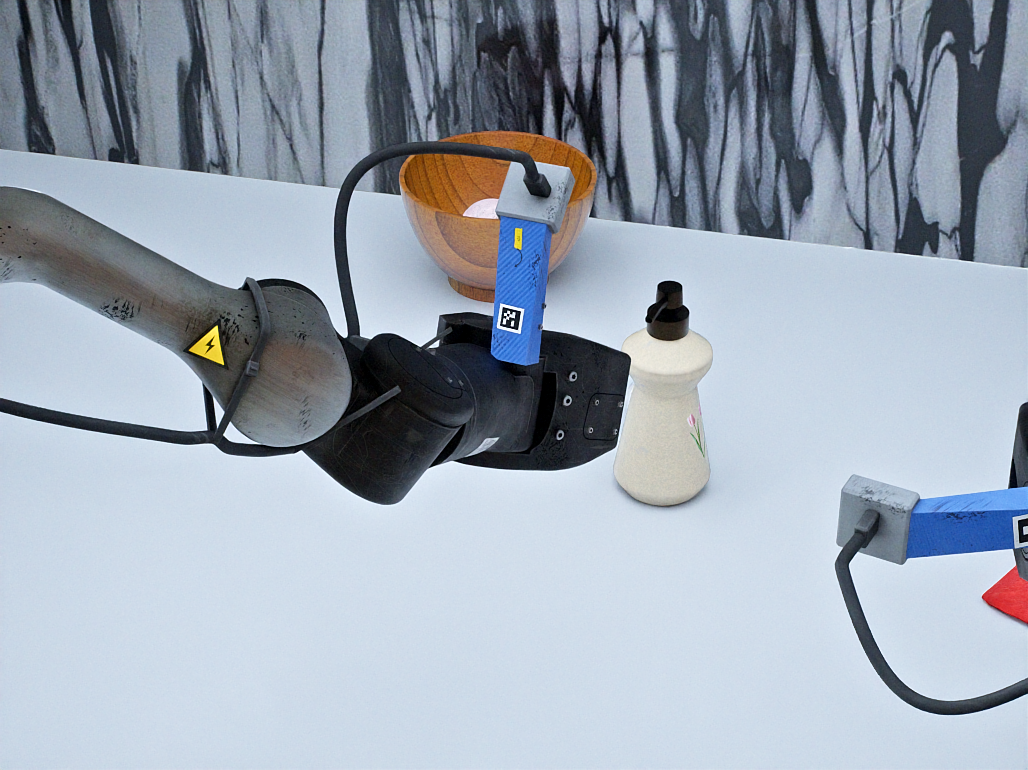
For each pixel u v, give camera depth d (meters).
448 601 1.536
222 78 2.039
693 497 1.642
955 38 1.842
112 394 1.765
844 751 1.403
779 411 1.742
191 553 1.584
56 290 1.047
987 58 1.844
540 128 1.985
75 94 2.089
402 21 1.961
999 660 1.480
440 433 1.128
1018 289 1.907
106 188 2.072
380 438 1.121
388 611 1.526
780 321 1.861
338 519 1.619
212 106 2.058
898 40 1.855
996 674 1.468
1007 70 1.845
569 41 1.931
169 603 1.534
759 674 1.468
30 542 1.595
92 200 2.051
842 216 1.957
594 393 1.306
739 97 1.919
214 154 2.086
